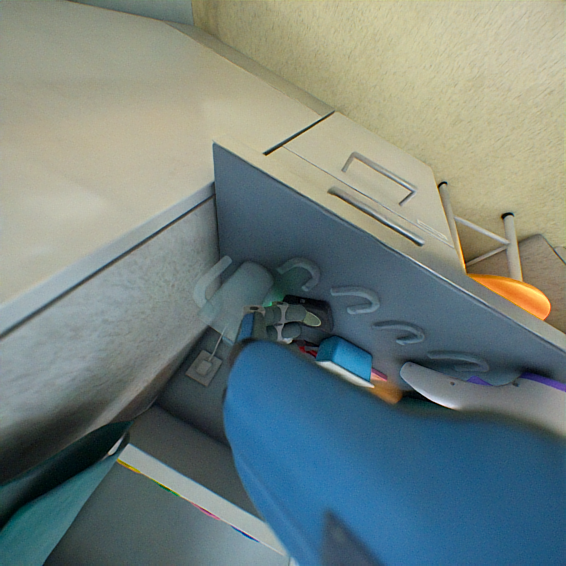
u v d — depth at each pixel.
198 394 0.494
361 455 0.050
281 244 0.215
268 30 0.550
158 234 0.163
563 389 0.164
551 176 0.521
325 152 0.343
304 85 0.608
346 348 0.338
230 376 0.095
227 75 0.399
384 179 0.367
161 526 0.367
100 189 0.146
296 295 0.301
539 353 0.168
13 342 0.105
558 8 0.357
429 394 0.247
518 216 0.618
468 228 0.712
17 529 0.111
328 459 0.053
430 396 0.246
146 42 0.349
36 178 0.134
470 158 0.565
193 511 0.390
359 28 0.476
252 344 0.100
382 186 0.344
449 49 0.442
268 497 0.077
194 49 0.423
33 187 0.130
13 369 0.113
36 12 0.271
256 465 0.077
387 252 0.158
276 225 0.194
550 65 0.402
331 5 0.468
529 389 0.179
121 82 0.243
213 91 0.327
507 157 0.530
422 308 0.191
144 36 0.363
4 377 0.111
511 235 0.559
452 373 0.267
